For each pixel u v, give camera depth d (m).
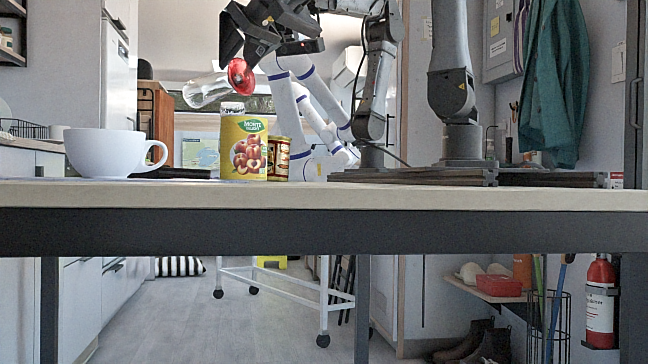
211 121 7.191
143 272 3.860
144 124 4.973
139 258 3.693
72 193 0.427
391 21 1.419
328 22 4.716
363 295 1.775
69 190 0.427
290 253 0.465
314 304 2.752
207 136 7.185
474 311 2.606
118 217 0.442
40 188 0.423
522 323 2.341
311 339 2.843
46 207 0.425
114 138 0.740
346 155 3.515
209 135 7.189
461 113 0.871
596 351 1.859
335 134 3.145
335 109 2.975
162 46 5.671
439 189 0.476
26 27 2.575
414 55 2.544
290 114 2.892
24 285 1.689
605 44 1.835
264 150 0.881
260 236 0.461
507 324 2.470
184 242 0.451
